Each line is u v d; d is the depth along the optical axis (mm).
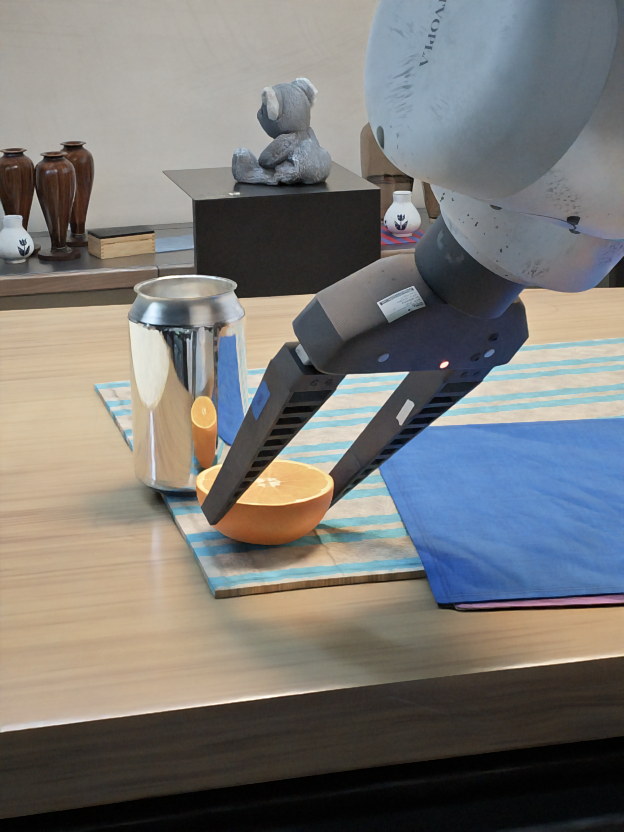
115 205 4281
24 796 759
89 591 885
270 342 1339
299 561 908
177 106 4250
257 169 3442
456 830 821
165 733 764
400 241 4073
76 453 1093
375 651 814
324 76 4317
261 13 4236
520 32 547
